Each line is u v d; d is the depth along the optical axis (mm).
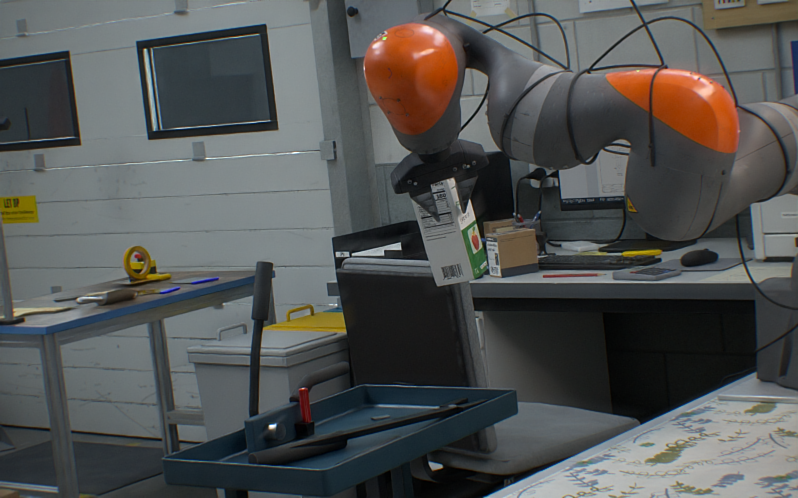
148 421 6439
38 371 6826
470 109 5322
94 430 6654
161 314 5104
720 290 3968
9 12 6610
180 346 6262
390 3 5359
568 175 4864
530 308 4385
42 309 5056
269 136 5815
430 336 3679
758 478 2102
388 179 5578
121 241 6386
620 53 4945
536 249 4488
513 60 2314
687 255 4249
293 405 2640
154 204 6238
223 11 5867
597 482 2166
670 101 2184
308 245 5773
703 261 4247
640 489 2110
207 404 4971
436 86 2334
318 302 5782
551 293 4279
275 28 5723
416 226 4992
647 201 2215
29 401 6893
